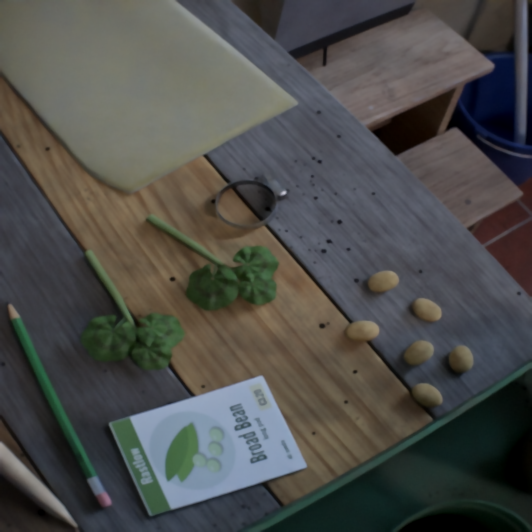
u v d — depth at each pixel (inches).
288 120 22.34
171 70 22.94
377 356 19.48
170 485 17.97
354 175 21.59
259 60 23.28
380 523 17.56
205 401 18.84
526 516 17.56
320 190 21.39
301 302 20.04
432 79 41.54
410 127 52.96
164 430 18.53
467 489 17.88
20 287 20.16
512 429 18.50
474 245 20.73
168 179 21.51
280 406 18.92
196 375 19.23
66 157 21.82
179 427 18.57
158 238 20.76
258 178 21.53
